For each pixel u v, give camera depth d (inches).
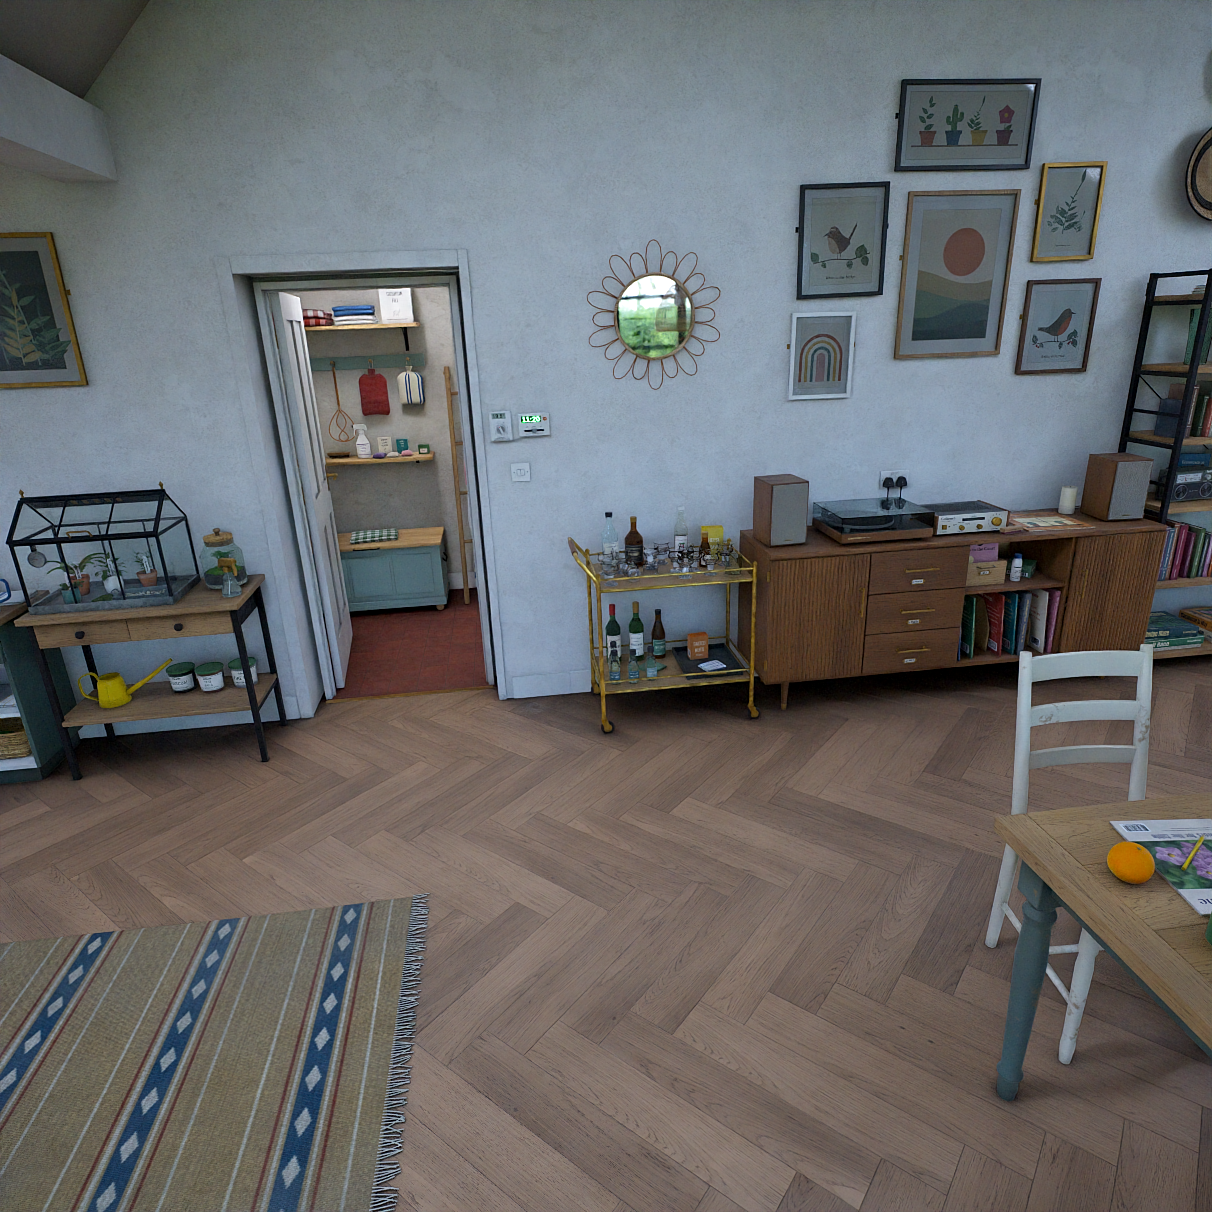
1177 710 144.01
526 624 154.95
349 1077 79.72
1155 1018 82.69
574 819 119.89
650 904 101.82
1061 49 132.67
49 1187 70.52
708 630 160.36
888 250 140.00
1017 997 70.53
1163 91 136.93
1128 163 140.21
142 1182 70.61
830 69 129.31
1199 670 159.01
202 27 117.00
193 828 121.65
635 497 149.18
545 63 124.00
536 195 130.03
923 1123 73.05
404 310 195.42
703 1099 76.17
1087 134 137.71
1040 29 131.26
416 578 206.88
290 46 119.12
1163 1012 83.34
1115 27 132.59
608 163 129.80
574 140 128.06
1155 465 160.67
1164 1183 67.26
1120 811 67.65
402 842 116.22
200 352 131.52
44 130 102.43
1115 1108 73.67
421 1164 71.34
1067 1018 76.64
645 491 149.04
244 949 96.93
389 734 147.41
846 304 142.20
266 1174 70.84
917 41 129.55
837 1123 73.38
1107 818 66.81
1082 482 159.88
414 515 219.60
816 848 111.11
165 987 91.75
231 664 142.50
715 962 92.25
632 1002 87.33
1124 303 148.61
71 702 145.36
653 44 124.99
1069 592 146.66
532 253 132.87
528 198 130.03
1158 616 165.82
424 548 204.73
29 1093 79.46
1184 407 141.29
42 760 135.27
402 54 121.24
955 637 146.24
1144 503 147.16
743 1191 68.02
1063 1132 71.74
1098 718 84.80
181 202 124.06
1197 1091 74.92
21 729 143.41
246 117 121.41
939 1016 83.99
